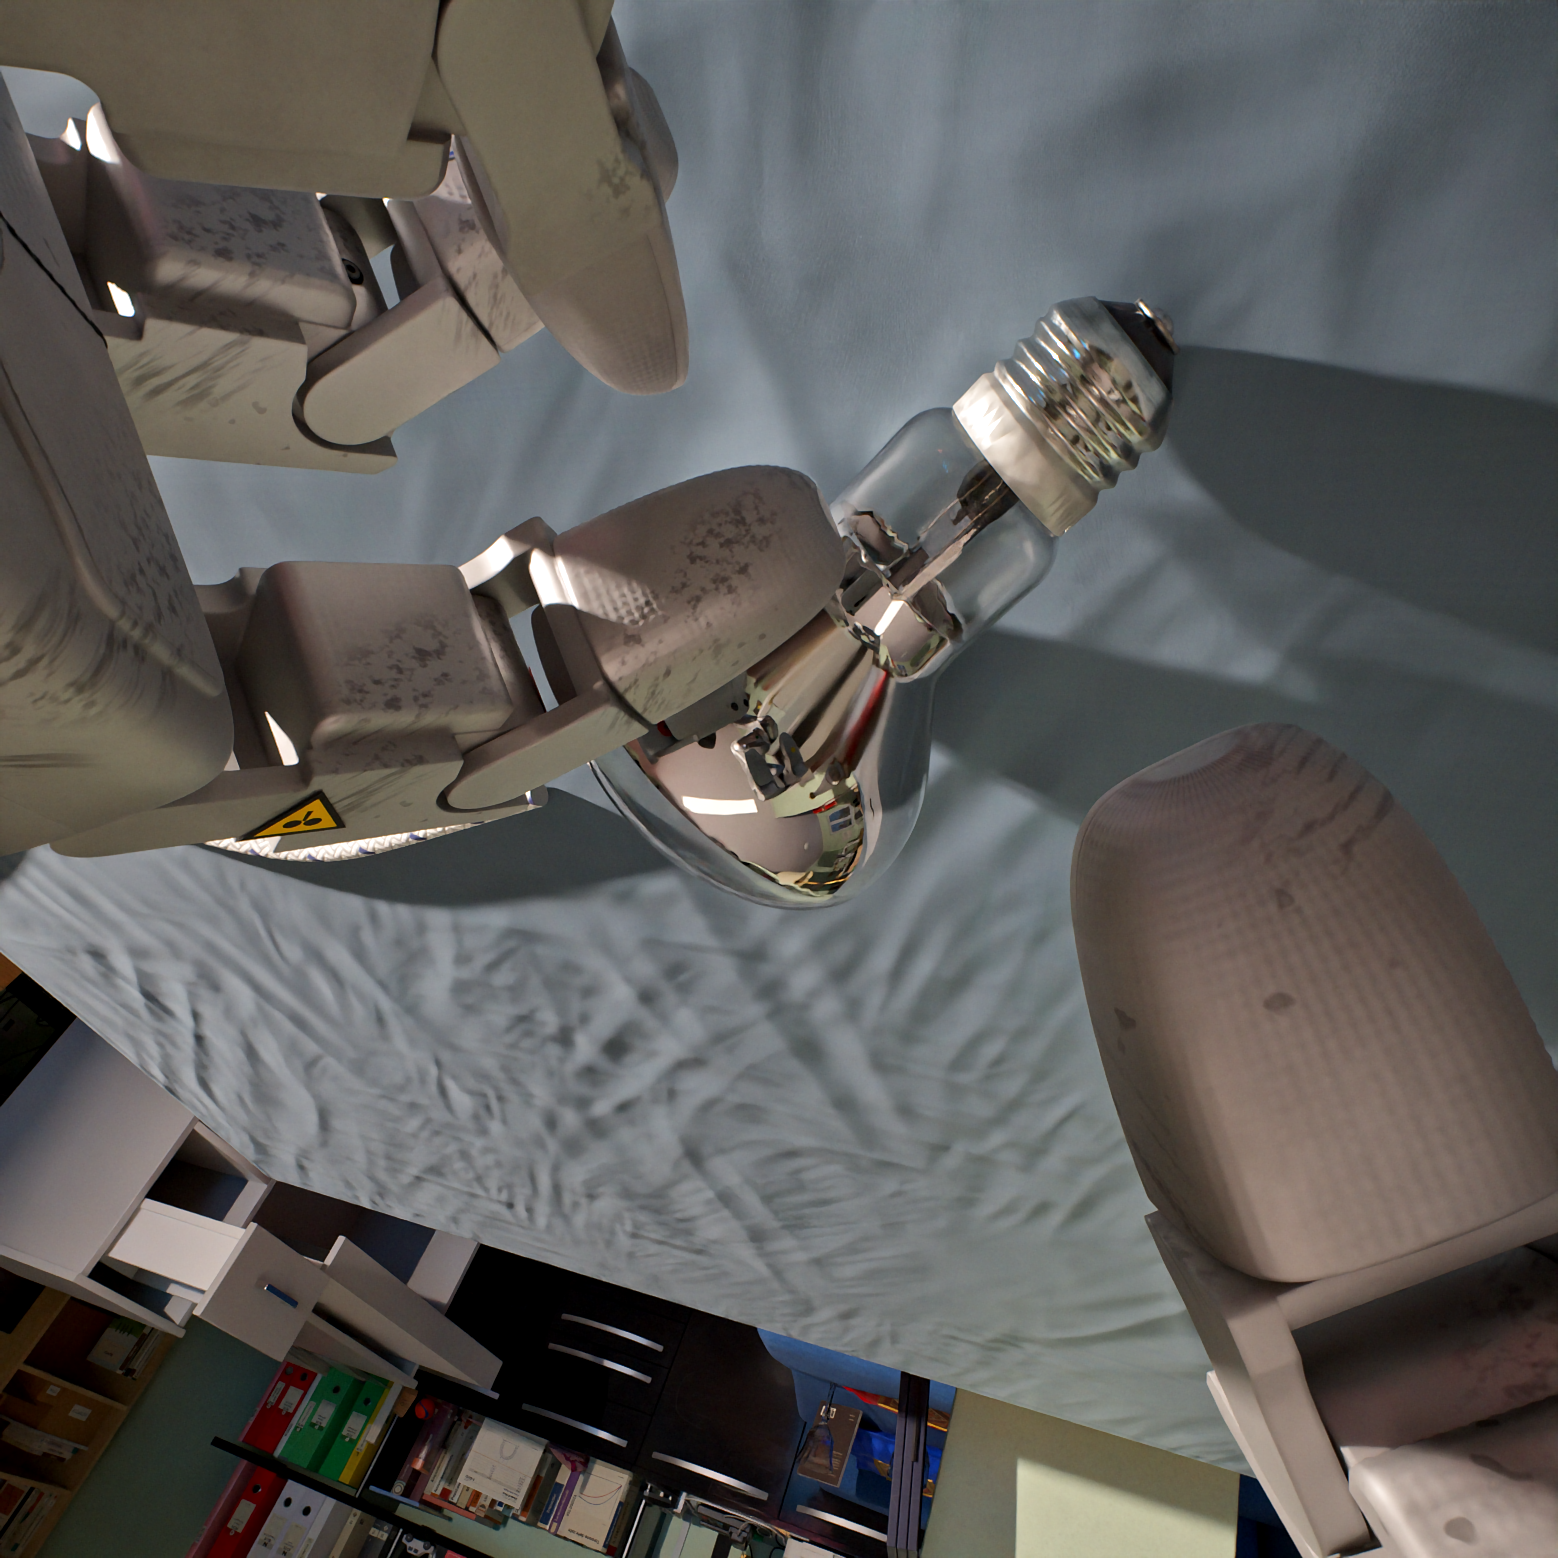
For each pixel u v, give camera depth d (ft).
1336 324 0.472
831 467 0.610
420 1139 1.973
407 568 0.377
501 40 0.231
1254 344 0.488
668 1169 1.638
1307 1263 0.198
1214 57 0.417
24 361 0.246
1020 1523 3.475
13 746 0.257
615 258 0.305
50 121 0.610
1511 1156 0.189
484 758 0.405
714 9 0.460
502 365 0.631
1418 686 0.592
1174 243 0.468
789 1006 1.116
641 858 0.993
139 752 0.282
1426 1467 0.195
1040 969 0.917
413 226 0.408
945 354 0.538
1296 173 0.436
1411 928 0.185
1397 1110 0.188
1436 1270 0.201
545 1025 1.369
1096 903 0.209
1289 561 0.561
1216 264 0.469
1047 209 0.474
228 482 0.787
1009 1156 1.214
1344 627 0.579
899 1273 1.653
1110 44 0.425
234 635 0.379
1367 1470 0.200
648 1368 10.242
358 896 1.260
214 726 0.303
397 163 0.257
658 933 1.090
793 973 1.062
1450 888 0.188
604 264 0.306
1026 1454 3.601
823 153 0.487
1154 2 0.411
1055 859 0.803
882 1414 7.785
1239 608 0.592
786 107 0.478
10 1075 11.261
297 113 0.230
